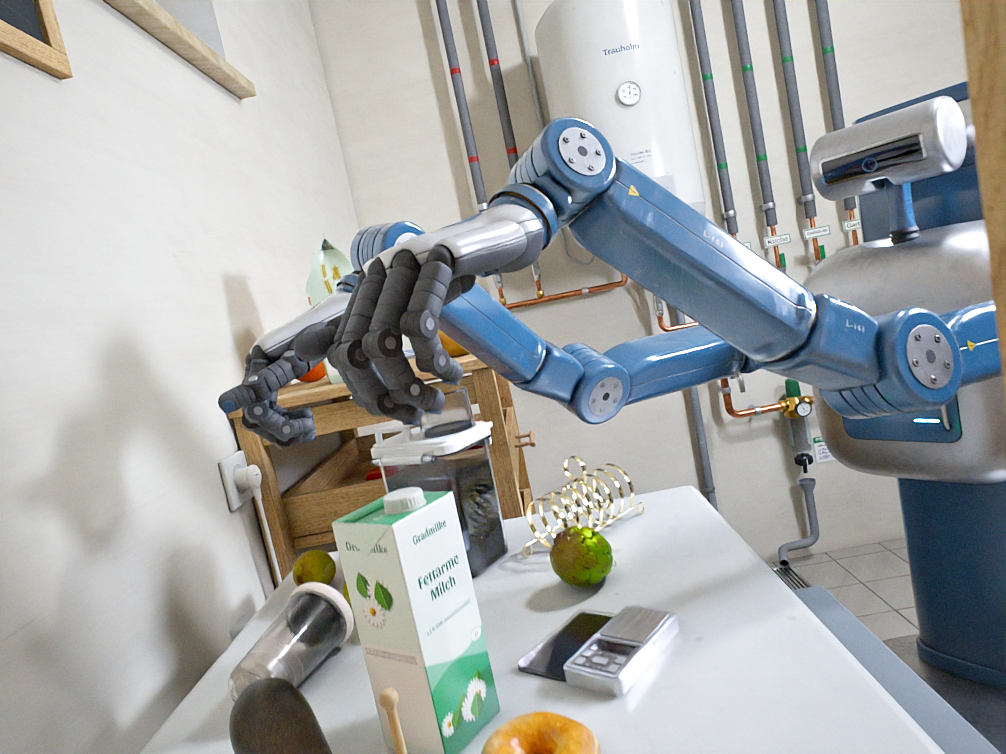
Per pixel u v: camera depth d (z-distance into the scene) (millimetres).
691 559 773
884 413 733
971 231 1019
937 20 2343
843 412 766
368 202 2484
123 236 939
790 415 2431
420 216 2484
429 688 496
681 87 2048
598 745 473
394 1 2397
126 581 799
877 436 1128
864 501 2553
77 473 753
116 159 961
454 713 513
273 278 1496
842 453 1199
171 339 1011
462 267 485
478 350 970
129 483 842
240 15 1631
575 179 584
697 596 684
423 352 470
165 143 1117
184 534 941
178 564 912
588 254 2479
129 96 1032
